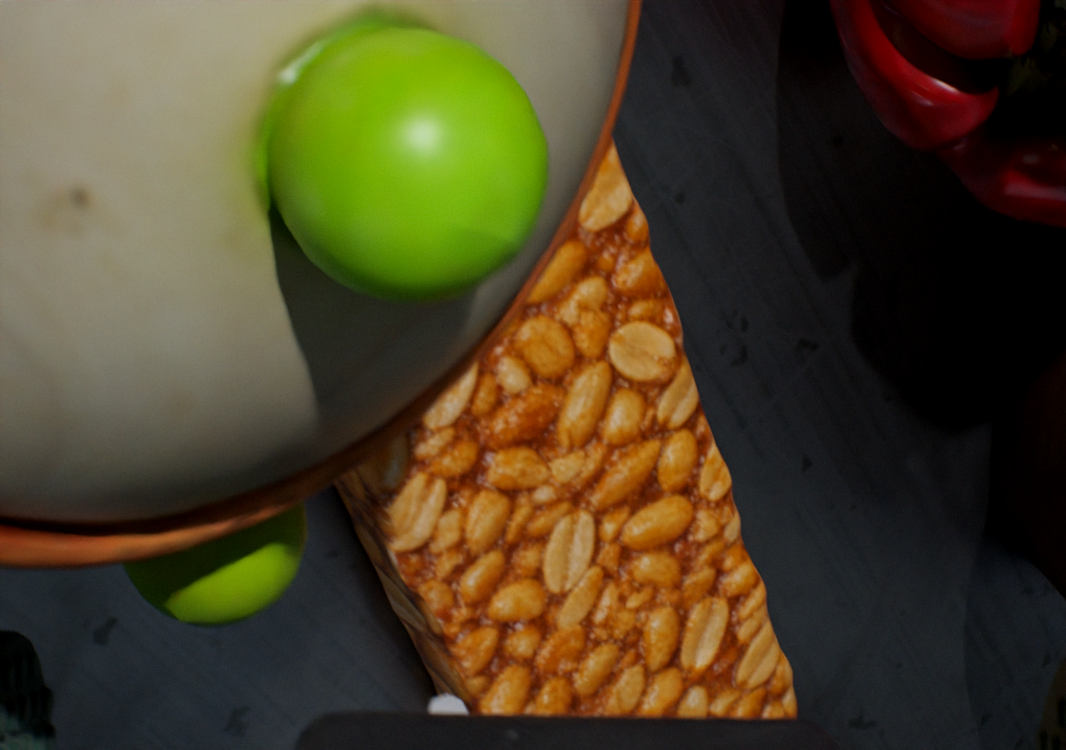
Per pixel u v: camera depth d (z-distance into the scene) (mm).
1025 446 314
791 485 297
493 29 122
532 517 246
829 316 287
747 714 288
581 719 123
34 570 224
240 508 147
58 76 109
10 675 185
